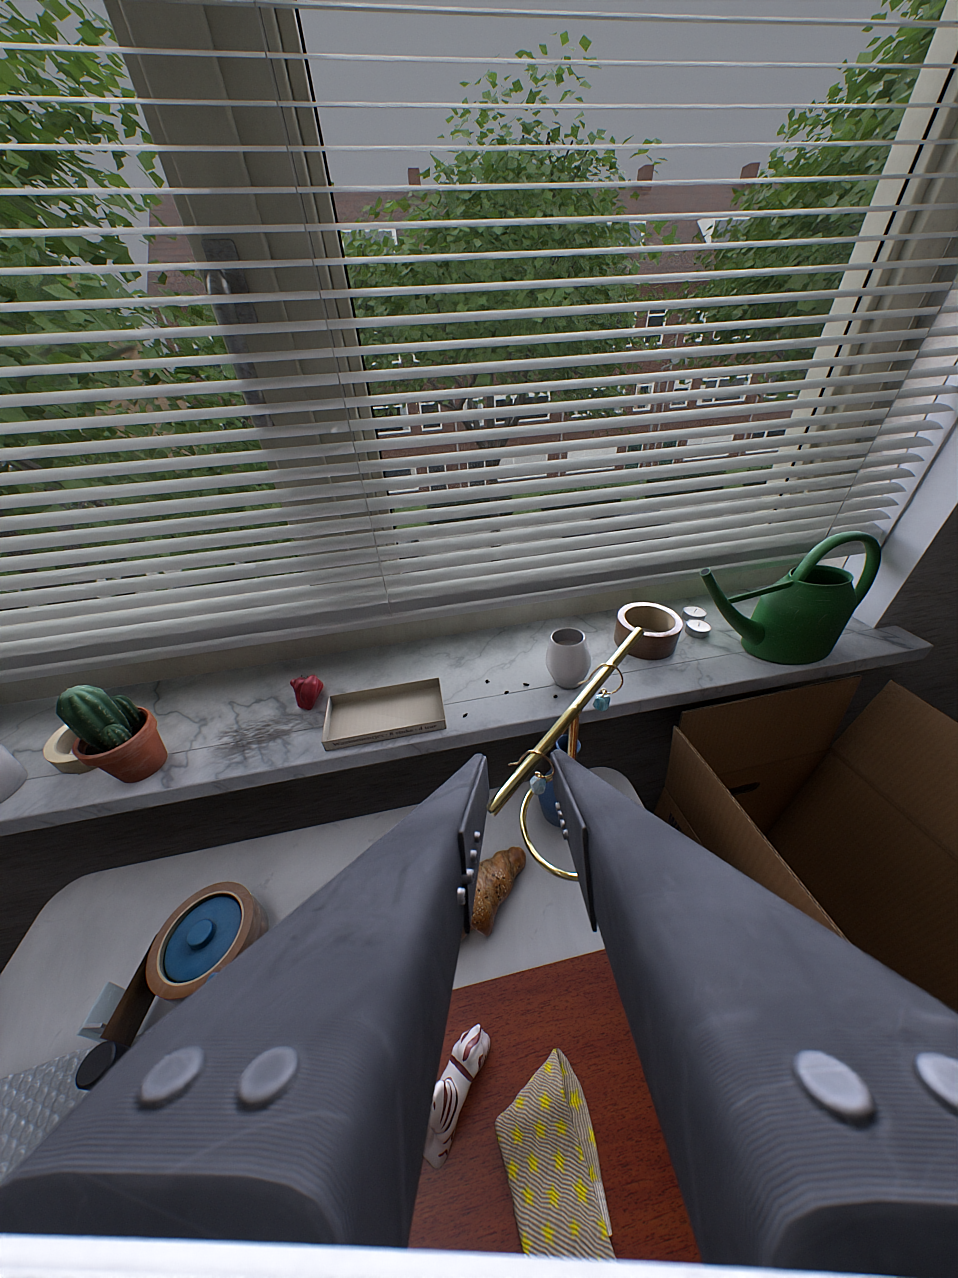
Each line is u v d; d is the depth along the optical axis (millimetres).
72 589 461
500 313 385
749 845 450
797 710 619
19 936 710
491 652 671
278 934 52
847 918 705
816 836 737
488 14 294
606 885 65
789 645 588
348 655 686
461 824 87
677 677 599
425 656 672
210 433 402
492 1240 296
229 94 343
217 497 437
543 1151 320
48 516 415
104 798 484
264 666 674
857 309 563
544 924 453
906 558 609
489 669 636
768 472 545
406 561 522
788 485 561
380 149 308
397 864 69
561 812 122
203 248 377
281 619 519
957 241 513
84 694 438
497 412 433
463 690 601
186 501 432
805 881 778
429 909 58
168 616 490
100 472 394
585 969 417
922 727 563
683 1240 292
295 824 677
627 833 74
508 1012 393
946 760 540
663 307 402
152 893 503
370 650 694
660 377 442
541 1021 387
